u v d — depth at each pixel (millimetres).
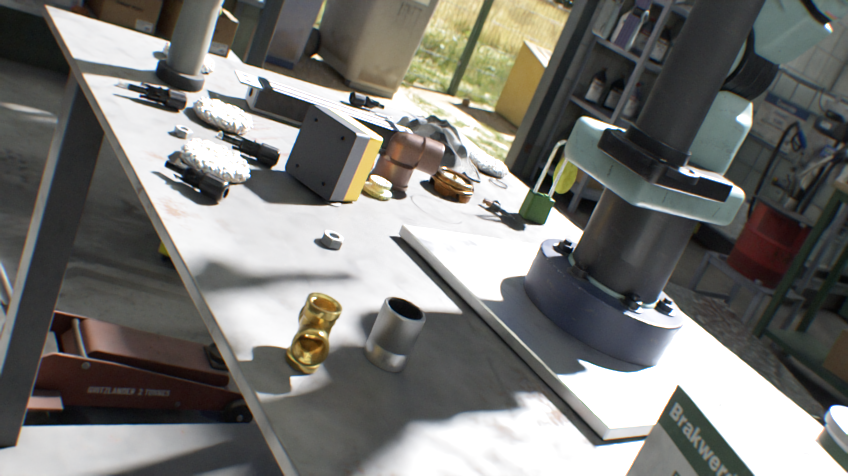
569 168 1173
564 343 788
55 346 1702
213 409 1862
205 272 638
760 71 771
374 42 5484
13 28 3264
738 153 6162
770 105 5999
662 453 478
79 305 2053
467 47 6910
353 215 889
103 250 2334
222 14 3495
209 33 1008
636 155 697
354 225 865
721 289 5123
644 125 714
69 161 1104
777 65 785
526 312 816
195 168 765
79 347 1684
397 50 5625
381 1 5351
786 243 4145
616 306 800
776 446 461
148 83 982
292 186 887
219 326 580
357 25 5474
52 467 1265
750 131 6100
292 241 760
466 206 1107
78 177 1120
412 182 1096
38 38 3329
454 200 1107
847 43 6723
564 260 861
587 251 841
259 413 519
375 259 808
